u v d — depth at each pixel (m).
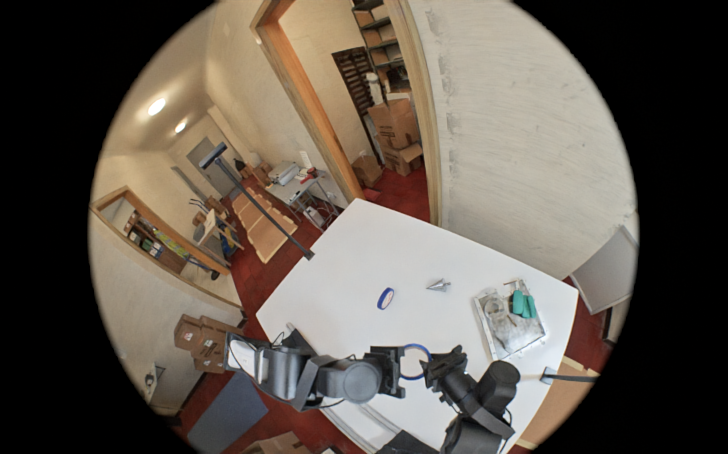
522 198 0.564
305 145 1.509
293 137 1.522
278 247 2.314
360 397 0.153
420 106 0.550
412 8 0.249
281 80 0.831
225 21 0.447
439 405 0.394
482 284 0.604
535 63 0.185
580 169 0.279
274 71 0.779
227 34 0.580
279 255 2.214
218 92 1.693
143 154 1.515
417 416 0.391
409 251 0.816
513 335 0.432
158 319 0.857
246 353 0.235
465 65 0.344
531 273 0.530
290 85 0.876
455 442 0.103
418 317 0.627
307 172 1.627
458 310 0.585
